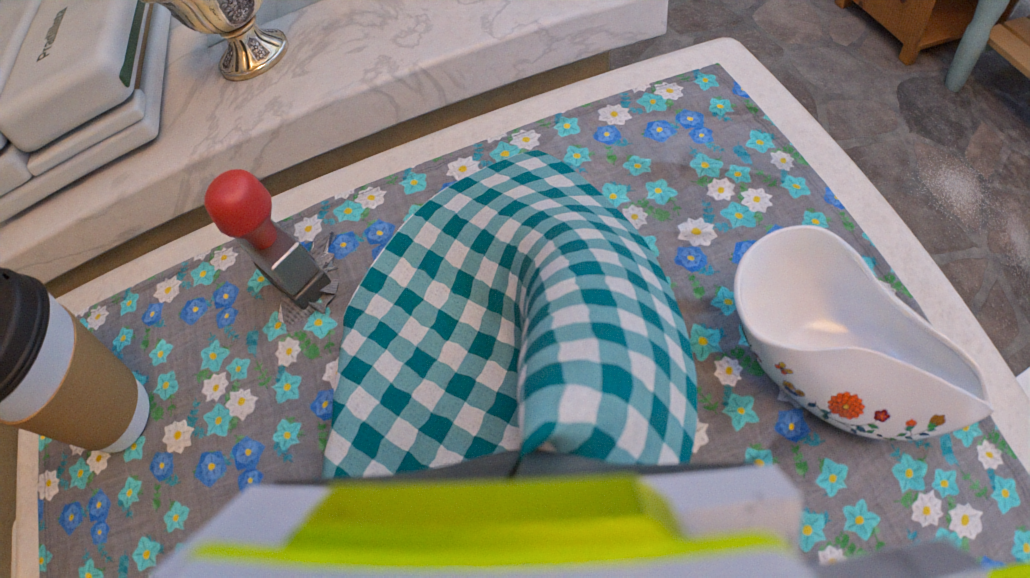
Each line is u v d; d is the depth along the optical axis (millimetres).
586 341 164
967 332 252
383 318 288
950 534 206
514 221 282
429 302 295
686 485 76
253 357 297
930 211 1256
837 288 253
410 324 288
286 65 378
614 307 189
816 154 320
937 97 1441
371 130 381
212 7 317
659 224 307
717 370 262
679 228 304
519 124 359
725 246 295
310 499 78
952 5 1539
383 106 369
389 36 376
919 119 1405
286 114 350
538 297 208
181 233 397
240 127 351
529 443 129
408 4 394
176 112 373
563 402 136
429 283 299
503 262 278
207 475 267
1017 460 215
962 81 1399
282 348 297
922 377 195
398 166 354
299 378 288
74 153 329
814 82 1513
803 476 232
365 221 333
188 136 356
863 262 224
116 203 341
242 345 302
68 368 221
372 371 268
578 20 367
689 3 1751
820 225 294
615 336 172
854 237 288
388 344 279
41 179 332
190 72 396
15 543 282
